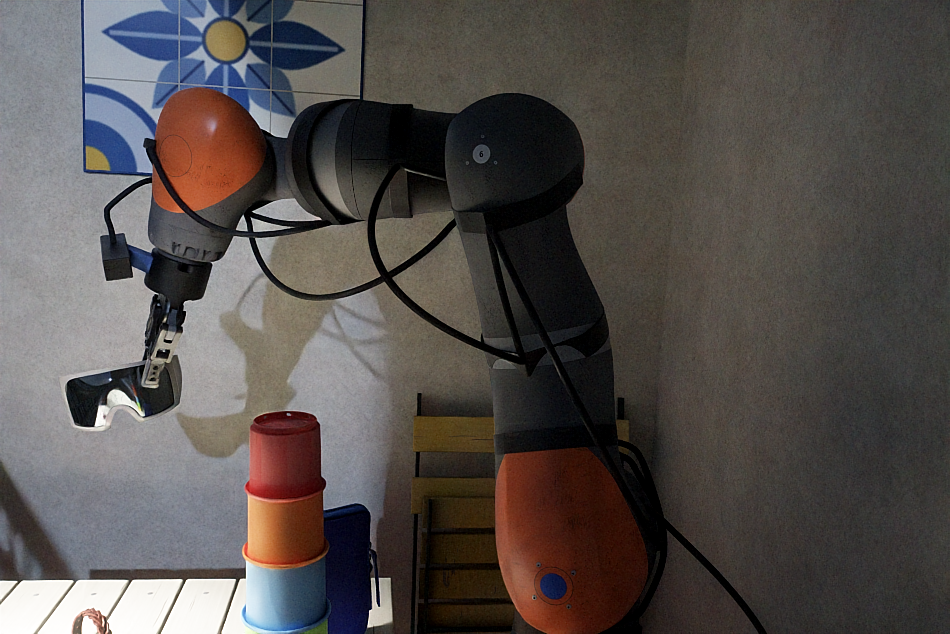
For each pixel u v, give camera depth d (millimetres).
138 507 1485
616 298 1538
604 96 1482
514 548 818
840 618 954
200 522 1503
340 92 1417
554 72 1464
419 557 1564
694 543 1376
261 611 817
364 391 1505
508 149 781
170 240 998
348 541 1033
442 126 923
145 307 1436
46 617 1086
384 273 747
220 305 1451
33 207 1390
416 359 1508
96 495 1472
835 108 1001
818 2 1048
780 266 1121
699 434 1371
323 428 1506
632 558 824
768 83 1174
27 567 1476
